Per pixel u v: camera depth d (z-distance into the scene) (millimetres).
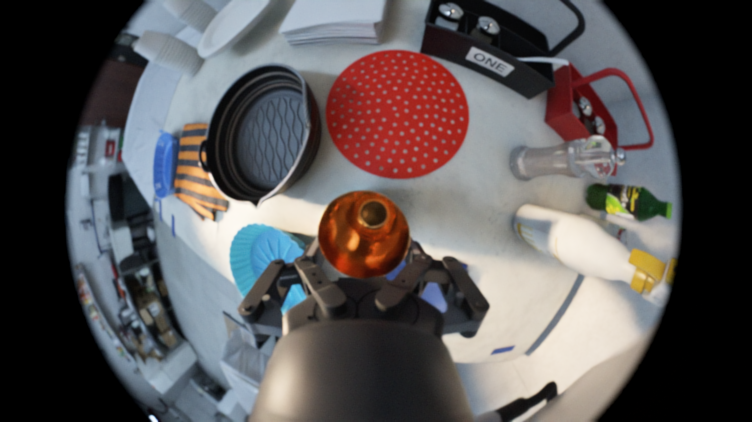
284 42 223
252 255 287
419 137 232
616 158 53
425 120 227
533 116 205
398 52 212
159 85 259
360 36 191
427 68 213
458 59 194
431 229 251
